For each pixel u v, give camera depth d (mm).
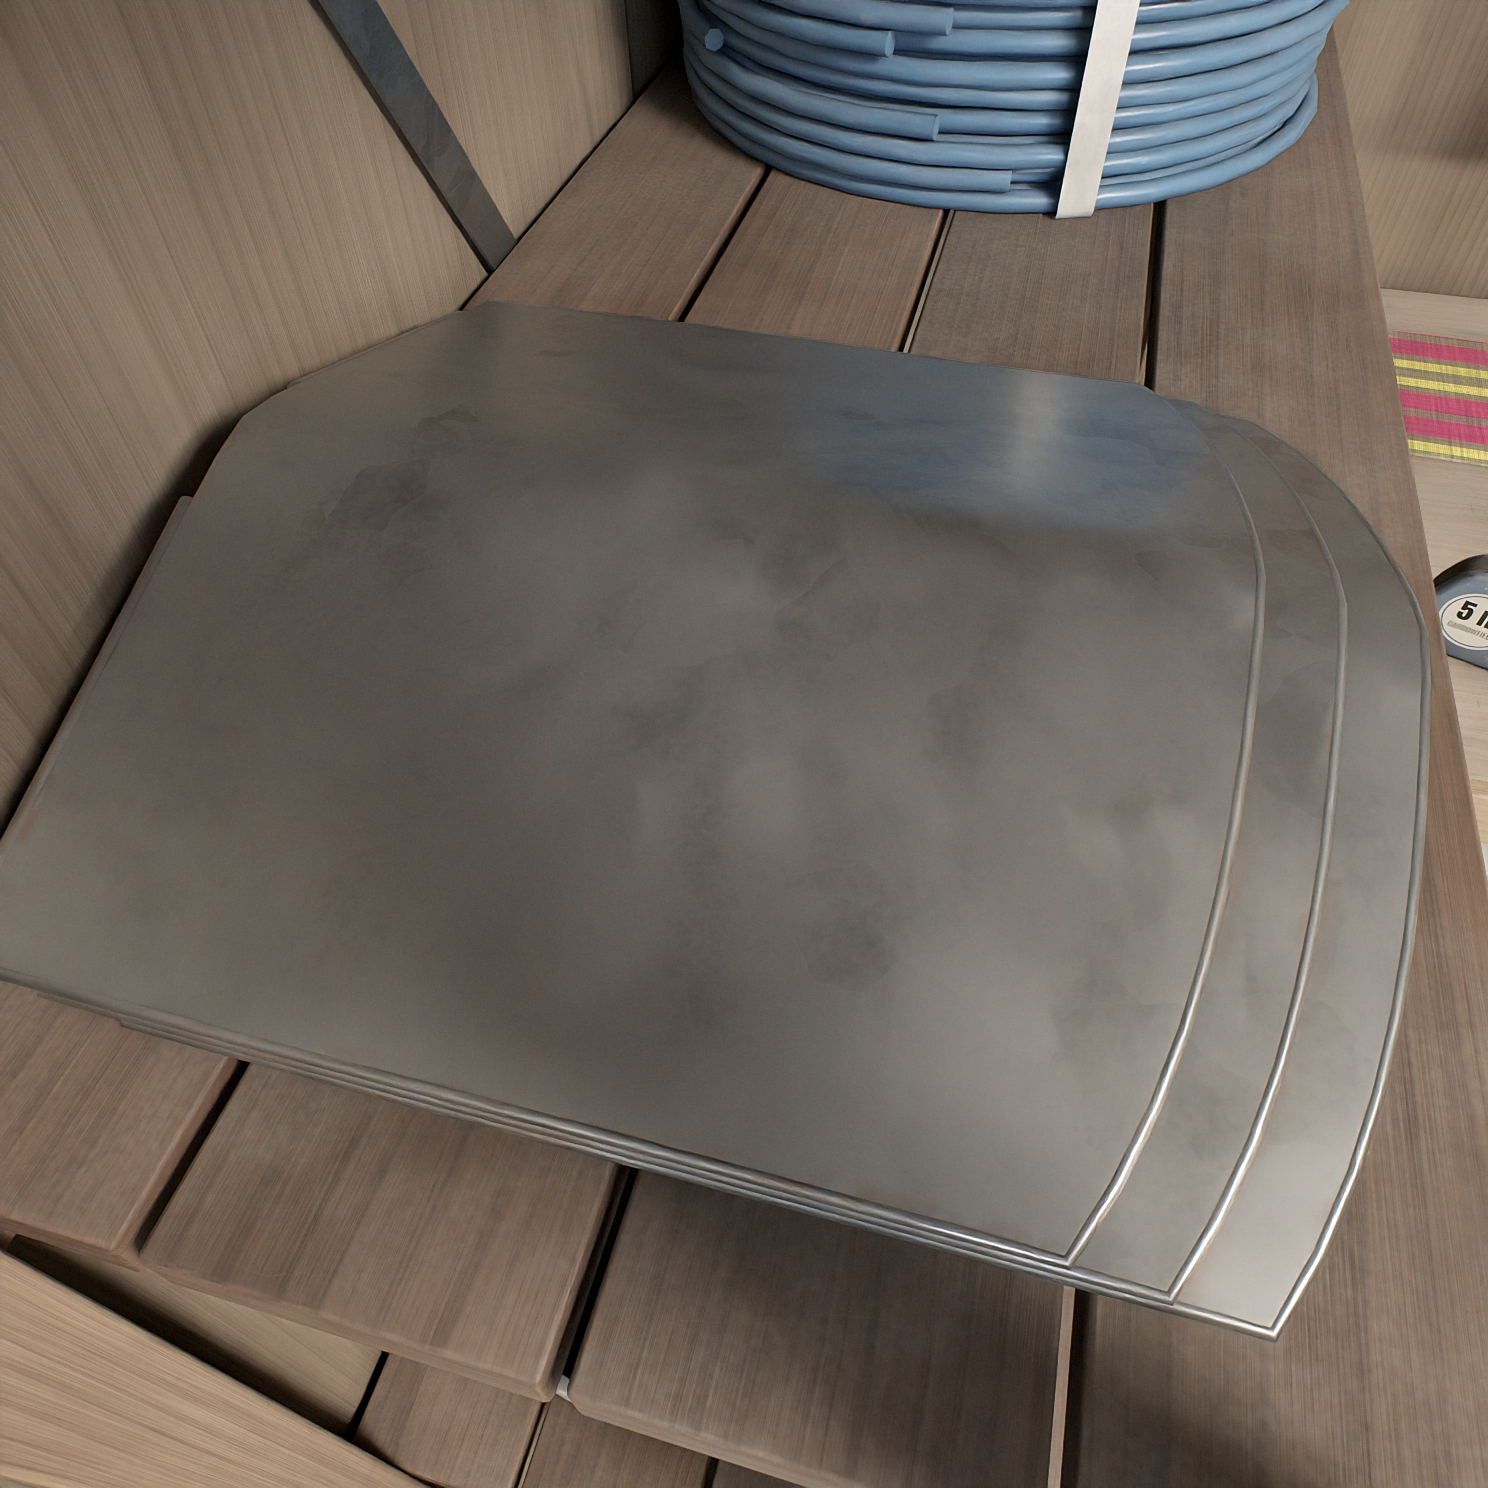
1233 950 253
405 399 359
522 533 311
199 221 350
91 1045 276
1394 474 411
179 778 291
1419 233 1024
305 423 339
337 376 374
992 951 254
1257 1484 213
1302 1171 238
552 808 279
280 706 296
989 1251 233
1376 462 416
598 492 315
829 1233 244
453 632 300
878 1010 251
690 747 281
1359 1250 239
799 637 290
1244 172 567
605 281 516
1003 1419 220
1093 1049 243
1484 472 877
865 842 267
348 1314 235
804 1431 220
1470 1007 275
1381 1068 244
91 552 333
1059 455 350
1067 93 512
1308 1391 222
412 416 346
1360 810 267
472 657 296
